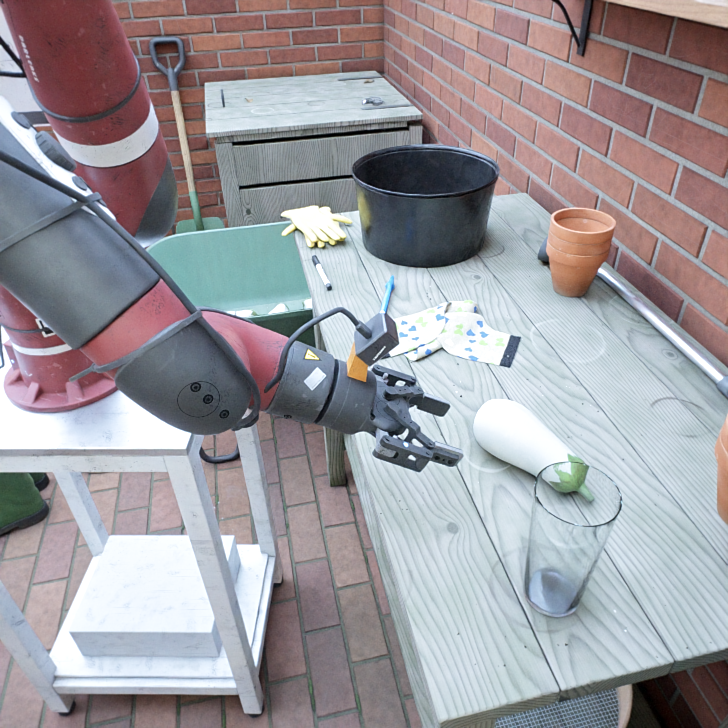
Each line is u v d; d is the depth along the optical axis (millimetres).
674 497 754
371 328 626
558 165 1432
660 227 1105
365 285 1189
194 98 2733
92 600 1336
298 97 2445
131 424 908
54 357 921
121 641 1299
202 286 2110
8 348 961
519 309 1107
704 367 931
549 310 1102
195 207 2806
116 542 1457
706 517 728
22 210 399
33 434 896
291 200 2298
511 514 737
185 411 478
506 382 940
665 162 1068
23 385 973
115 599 1336
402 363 984
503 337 1033
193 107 2753
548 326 1061
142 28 2537
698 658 600
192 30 2580
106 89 587
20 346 913
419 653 604
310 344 1832
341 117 2200
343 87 2563
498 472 792
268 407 627
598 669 587
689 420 863
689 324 1068
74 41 537
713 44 924
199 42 2611
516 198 1521
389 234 1213
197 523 966
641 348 1004
